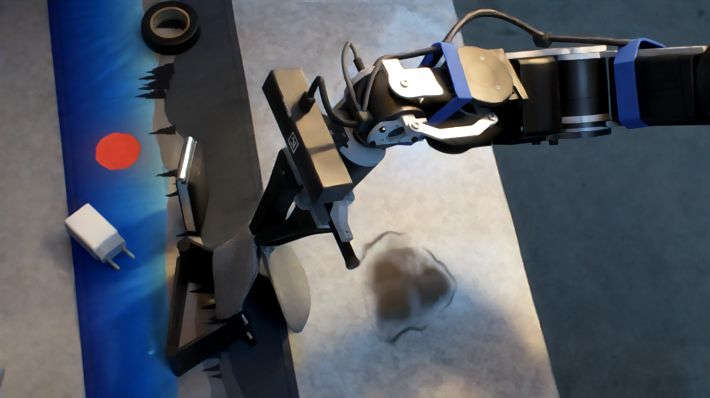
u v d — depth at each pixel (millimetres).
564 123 1528
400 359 1612
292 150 1400
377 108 1398
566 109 1526
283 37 1835
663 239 2682
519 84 1463
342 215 1461
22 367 1608
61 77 1802
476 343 1622
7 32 1839
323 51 1824
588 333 2586
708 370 2550
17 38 1834
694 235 2686
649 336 2583
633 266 2653
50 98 1788
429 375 1603
